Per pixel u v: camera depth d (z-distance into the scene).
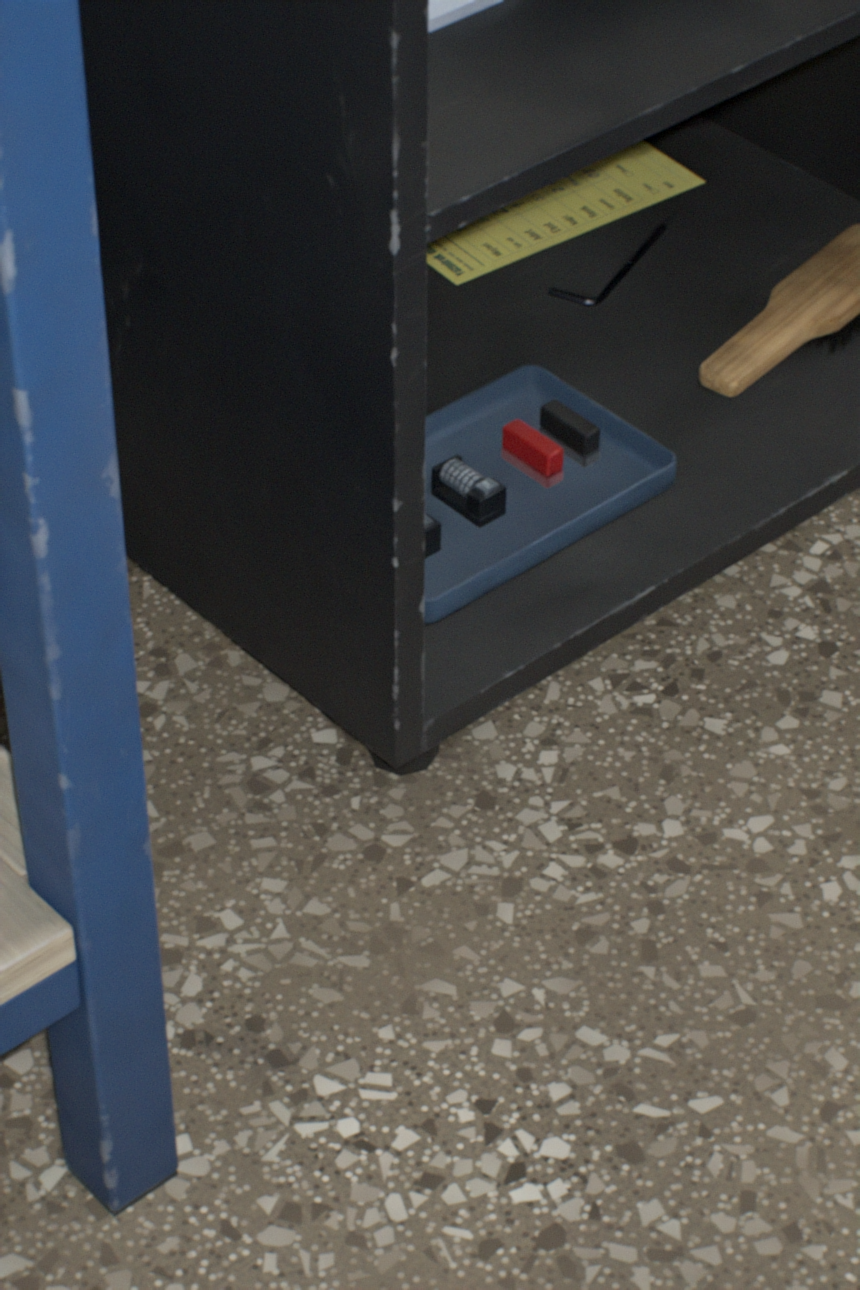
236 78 1.264
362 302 1.267
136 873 1.147
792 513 1.587
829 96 1.806
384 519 1.338
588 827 1.468
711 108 1.899
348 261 1.260
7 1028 1.148
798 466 1.609
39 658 1.048
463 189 1.248
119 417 1.505
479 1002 1.375
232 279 1.347
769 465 1.610
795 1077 1.340
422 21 1.163
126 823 1.125
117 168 1.385
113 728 1.088
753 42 1.351
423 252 1.242
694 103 1.323
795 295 1.672
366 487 1.338
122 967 1.175
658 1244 1.265
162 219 1.373
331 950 1.401
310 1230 1.270
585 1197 1.285
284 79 1.234
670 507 1.580
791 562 1.637
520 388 1.656
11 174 0.904
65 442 0.986
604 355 1.692
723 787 1.492
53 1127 1.314
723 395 1.662
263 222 1.302
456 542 1.549
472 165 1.263
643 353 1.694
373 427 1.308
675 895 1.431
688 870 1.445
